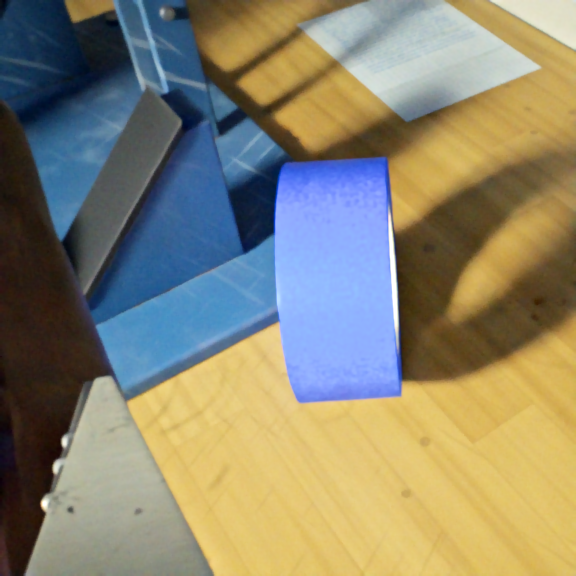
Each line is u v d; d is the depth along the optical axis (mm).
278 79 646
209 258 473
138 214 427
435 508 382
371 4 726
